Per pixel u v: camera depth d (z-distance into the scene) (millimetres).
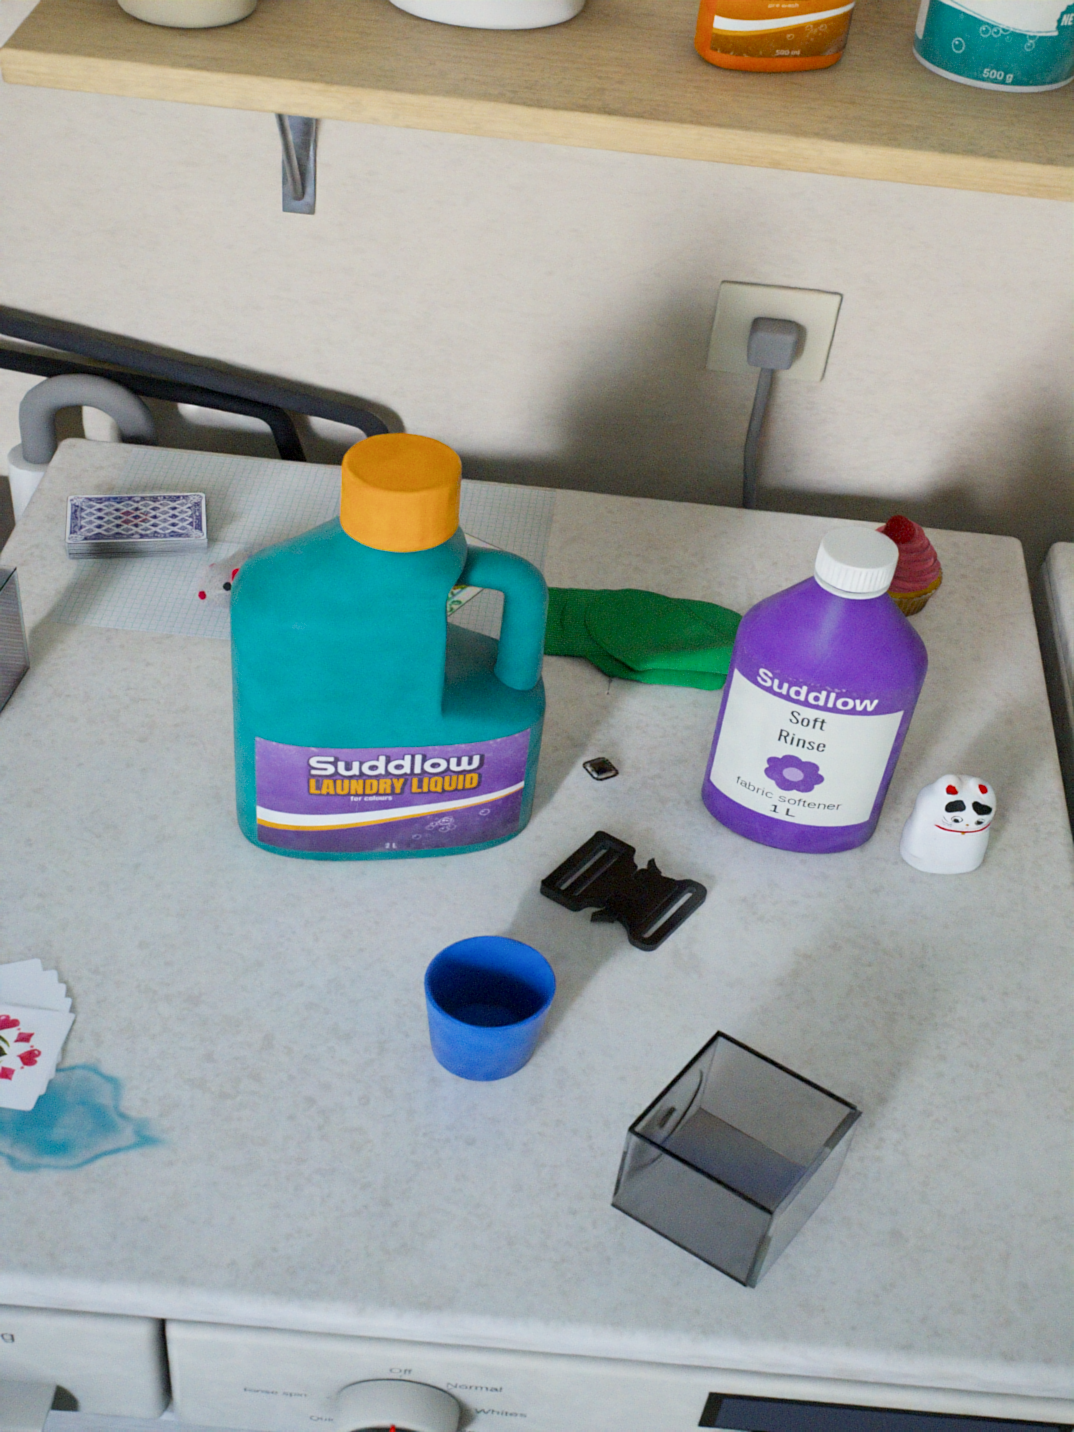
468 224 1345
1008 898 1125
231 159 1317
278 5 1063
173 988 1010
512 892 1088
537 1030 965
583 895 1079
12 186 1341
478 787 1062
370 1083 975
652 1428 935
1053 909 1121
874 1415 911
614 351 1414
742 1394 905
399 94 989
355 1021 1005
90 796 1113
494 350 1419
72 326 1422
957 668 1289
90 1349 904
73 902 1049
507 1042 952
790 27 1038
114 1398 940
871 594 1010
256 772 1041
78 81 992
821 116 1020
